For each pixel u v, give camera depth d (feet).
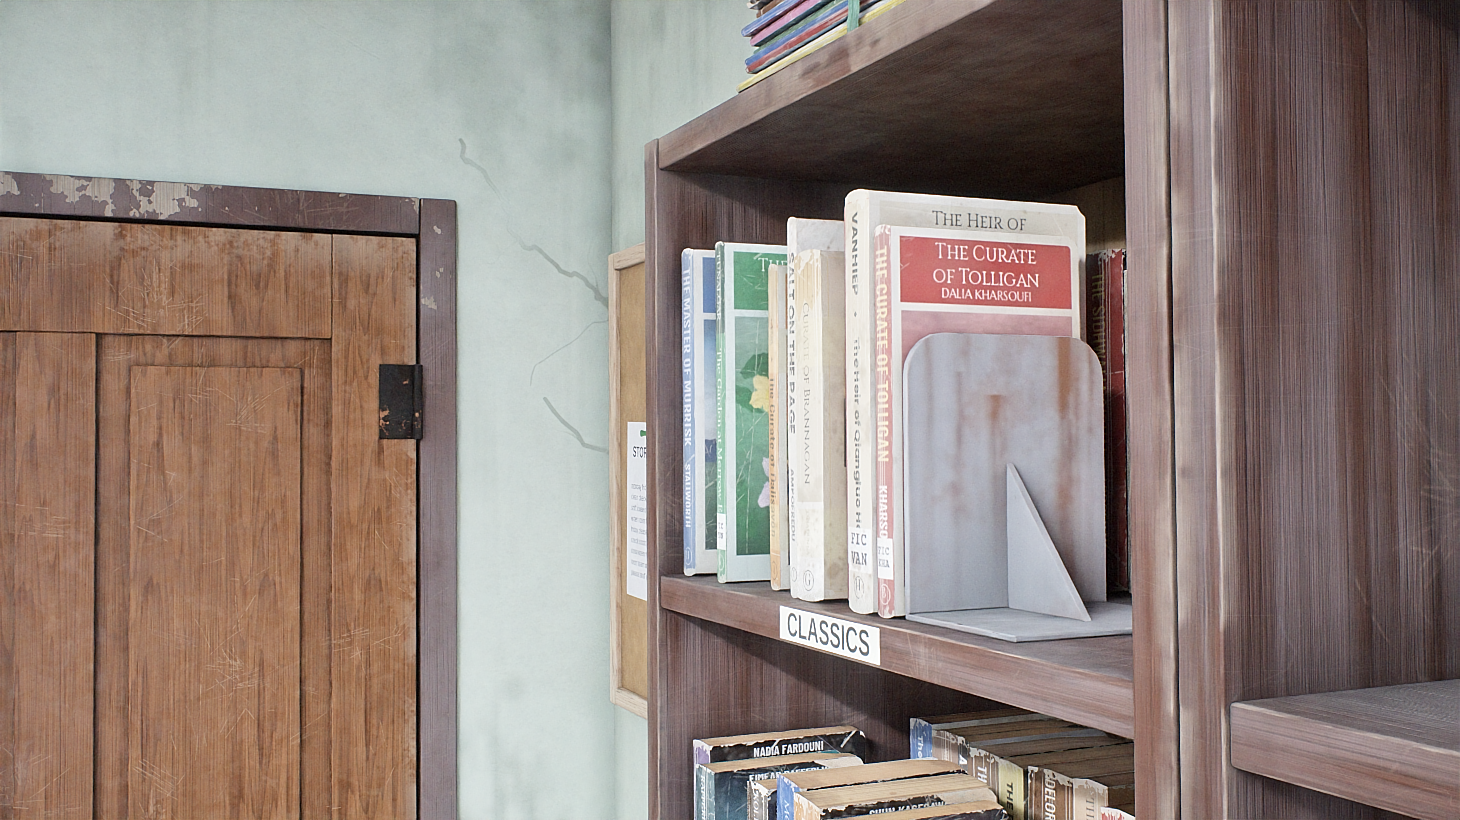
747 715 2.926
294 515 5.467
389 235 5.712
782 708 2.958
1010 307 2.202
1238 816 1.419
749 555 2.681
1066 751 2.788
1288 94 1.475
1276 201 1.464
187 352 5.350
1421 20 1.557
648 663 2.897
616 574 5.754
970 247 2.175
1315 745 1.315
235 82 5.439
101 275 5.204
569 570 5.919
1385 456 1.515
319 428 5.536
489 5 5.853
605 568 5.983
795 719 2.970
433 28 5.755
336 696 5.497
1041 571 2.078
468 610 5.742
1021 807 2.648
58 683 5.106
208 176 5.389
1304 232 1.478
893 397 2.109
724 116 2.575
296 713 5.448
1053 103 2.342
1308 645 1.463
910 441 2.094
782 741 2.856
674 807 2.855
